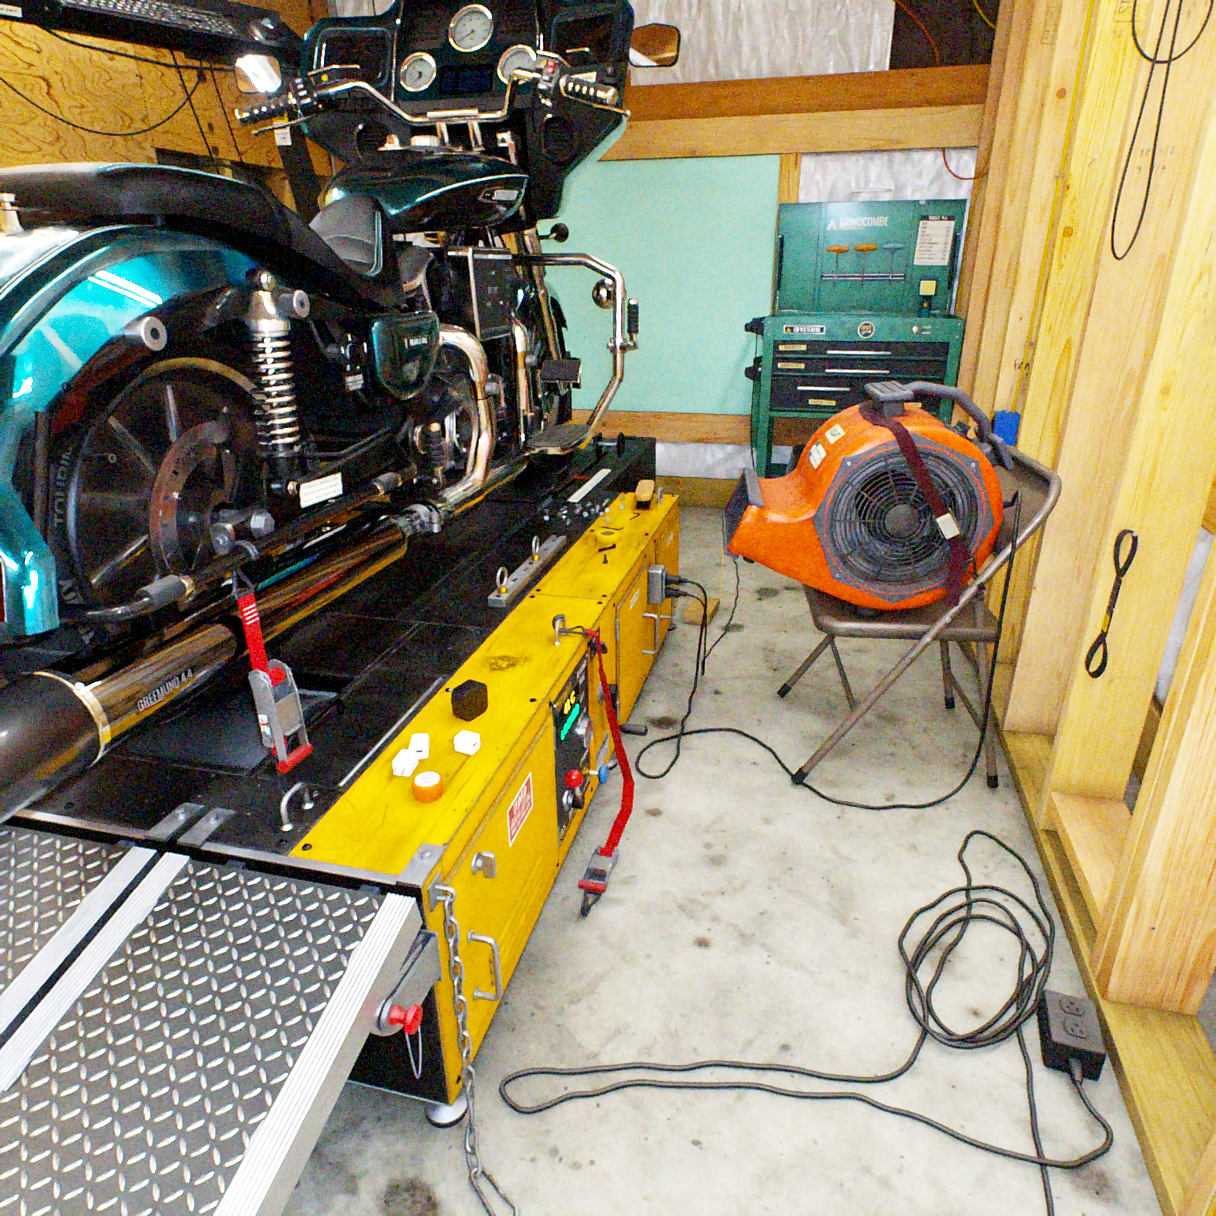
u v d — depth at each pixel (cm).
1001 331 280.8
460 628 167.2
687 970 142.8
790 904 157.3
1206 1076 119.4
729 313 377.5
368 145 220.4
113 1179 73.5
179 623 95.1
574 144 204.8
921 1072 124.5
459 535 227.6
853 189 347.0
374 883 101.0
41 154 249.2
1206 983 126.1
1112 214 161.3
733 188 357.4
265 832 107.3
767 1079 123.6
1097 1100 120.1
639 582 207.1
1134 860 124.7
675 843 174.1
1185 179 156.4
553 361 212.9
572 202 375.8
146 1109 78.1
